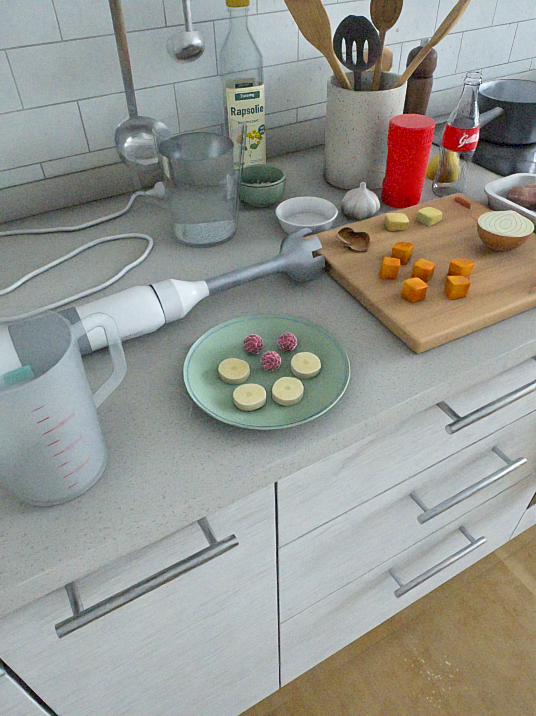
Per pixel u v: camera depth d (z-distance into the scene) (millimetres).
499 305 600
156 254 737
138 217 819
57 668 556
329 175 876
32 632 495
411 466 697
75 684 596
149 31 764
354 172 843
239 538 583
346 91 770
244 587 664
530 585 1285
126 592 462
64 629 441
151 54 783
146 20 754
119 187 871
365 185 771
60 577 416
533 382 636
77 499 450
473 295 615
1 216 808
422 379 544
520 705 1102
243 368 543
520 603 1254
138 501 447
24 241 773
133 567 514
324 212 795
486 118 854
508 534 1171
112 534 425
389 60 898
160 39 777
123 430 504
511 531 1169
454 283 598
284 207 792
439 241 705
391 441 626
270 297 656
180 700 784
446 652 1180
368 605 968
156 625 608
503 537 1165
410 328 574
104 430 505
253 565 640
